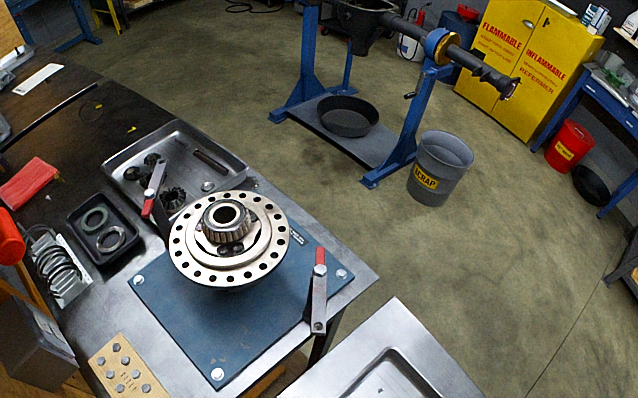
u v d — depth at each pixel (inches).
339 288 25.49
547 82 52.61
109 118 30.76
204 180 28.06
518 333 62.83
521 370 61.35
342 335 62.57
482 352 62.02
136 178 28.34
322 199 68.46
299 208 27.45
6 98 34.10
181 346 24.68
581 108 58.57
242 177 27.29
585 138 58.35
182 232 20.73
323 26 87.36
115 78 81.24
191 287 25.56
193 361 24.47
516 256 66.43
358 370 24.79
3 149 32.12
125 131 30.07
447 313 63.48
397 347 25.11
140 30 90.01
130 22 93.07
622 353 62.27
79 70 34.13
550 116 65.74
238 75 78.94
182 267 20.43
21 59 36.09
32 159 29.96
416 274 65.03
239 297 25.36
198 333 24.85
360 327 25.39
